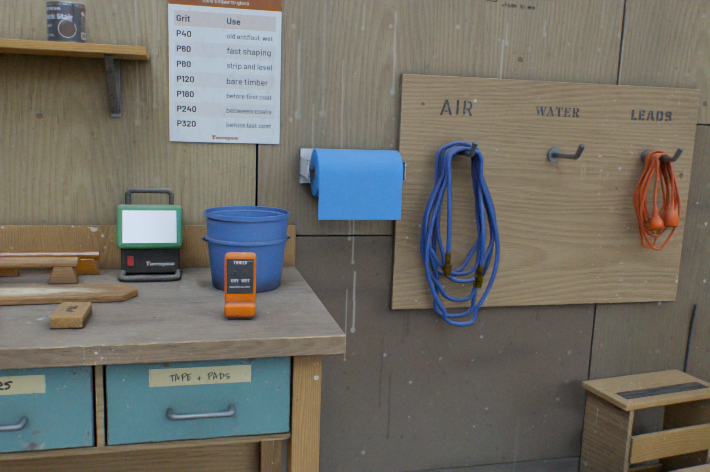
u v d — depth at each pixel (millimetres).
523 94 2124
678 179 2304
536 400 2350
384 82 2039
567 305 2313
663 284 2362
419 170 2089
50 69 1826
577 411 2396
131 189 1829
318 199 2054
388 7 2003
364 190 1904
